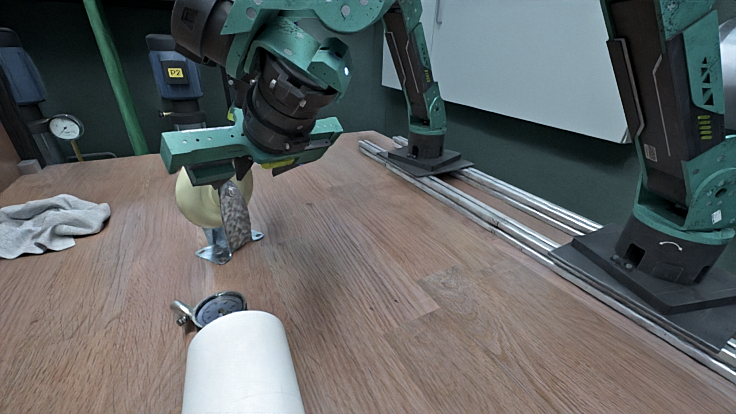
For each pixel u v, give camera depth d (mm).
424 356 329
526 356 333
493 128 1842
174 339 337
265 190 682
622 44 288
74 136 1186
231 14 200
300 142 278
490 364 323
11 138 696
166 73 1330
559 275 456
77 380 293
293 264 457
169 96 1416
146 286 407
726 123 793
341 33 221
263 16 217
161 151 263
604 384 308
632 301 365
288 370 213
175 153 245
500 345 344
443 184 672
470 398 291
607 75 1084
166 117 2162
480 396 293
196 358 209
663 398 297
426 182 693
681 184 338
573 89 1194
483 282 436
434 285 427
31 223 494
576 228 550
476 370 316
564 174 1508
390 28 585
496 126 1819
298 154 318
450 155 788
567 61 1194
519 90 1401
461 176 769
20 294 387
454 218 598
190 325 354
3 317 355
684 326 331
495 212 563
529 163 1669
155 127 2156
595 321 380
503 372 315
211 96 2234
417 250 500
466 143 2065
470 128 2008
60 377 295
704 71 261
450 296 409
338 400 285
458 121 2094
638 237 389
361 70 2672
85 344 327
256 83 260
